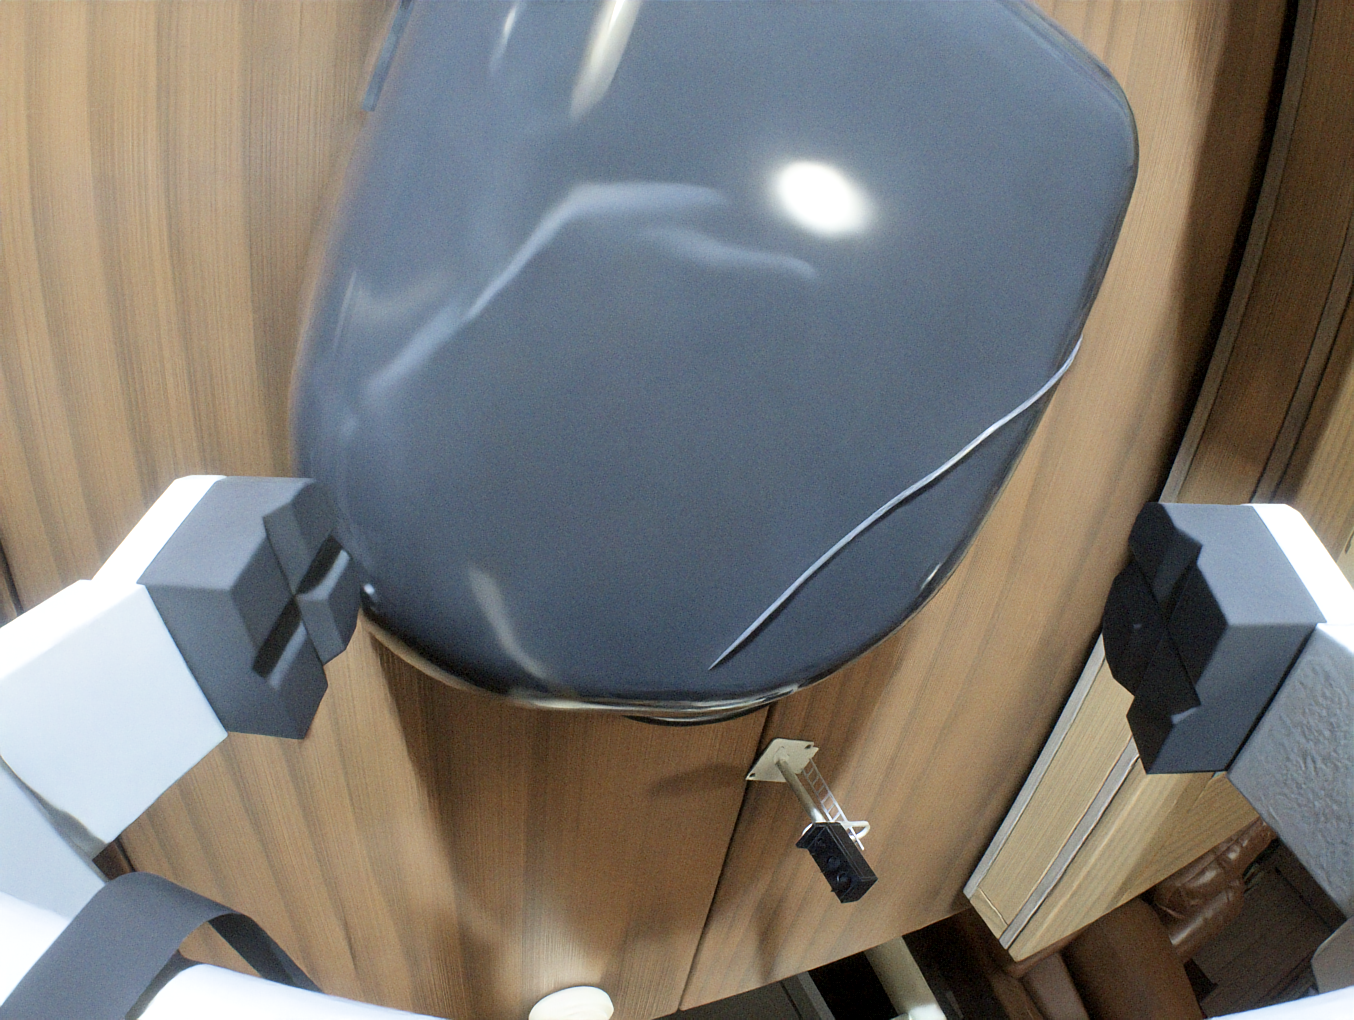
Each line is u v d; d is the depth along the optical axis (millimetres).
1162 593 61
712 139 70
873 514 102
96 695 54
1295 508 189
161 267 108
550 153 66
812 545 101
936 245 85
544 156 66
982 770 288
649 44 64
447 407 74
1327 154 158
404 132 66
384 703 169
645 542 91
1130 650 66
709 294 78
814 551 102
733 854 253
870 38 71
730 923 279
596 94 64
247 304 117
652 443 84
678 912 261
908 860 306
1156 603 64
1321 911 4298
